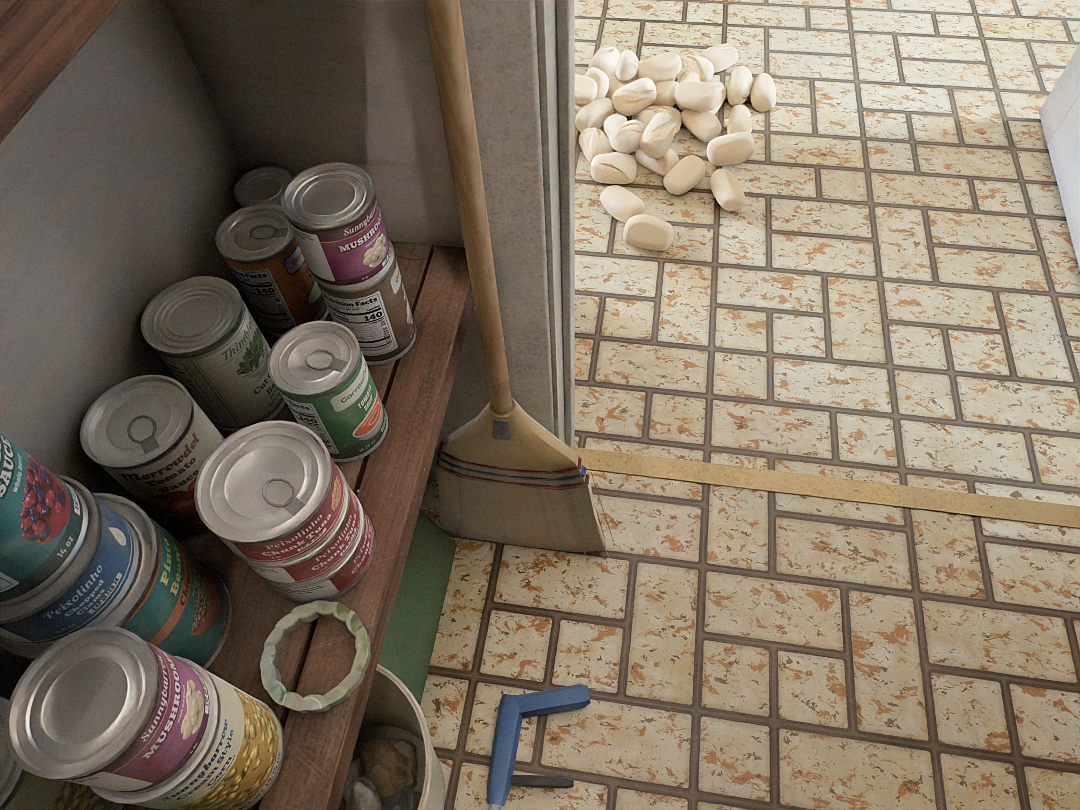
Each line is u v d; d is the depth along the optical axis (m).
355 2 0.548
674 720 0.992
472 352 0.900
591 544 1.099
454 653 1.050
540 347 0.854
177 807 0.419
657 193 1.539
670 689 1.014
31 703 0.352
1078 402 1.235
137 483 0.514
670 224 1.422
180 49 0.595
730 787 0.947
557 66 0.620
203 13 0.574
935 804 0.929
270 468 0.486
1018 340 1.307
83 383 0.529
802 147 1.600
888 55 1.766
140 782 0.372
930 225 1.463
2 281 0.453
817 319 1.347
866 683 1.009
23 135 0.456
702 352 1.317
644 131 1.508
